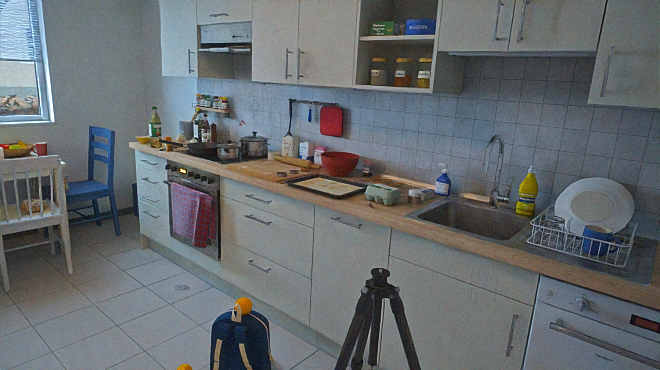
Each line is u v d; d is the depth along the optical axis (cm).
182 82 371.2
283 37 237.5
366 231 188.5
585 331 134.8
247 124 320.1
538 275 142.8
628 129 166.4
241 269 256.6
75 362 209.8
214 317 254.9
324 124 265.7
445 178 211.9
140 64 409.0
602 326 131.4
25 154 328.7
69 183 364.3
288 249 225.2
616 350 124.6
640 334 124.8
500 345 155.5
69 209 385.1
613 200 161.4
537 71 184.4
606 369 132.5
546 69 182.0
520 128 192.6
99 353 217.4
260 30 248.9
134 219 413.8
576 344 137.2
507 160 198.6
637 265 139.4
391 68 229.3
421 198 204.2
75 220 389.7
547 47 152.3
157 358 215.9
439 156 221.0
